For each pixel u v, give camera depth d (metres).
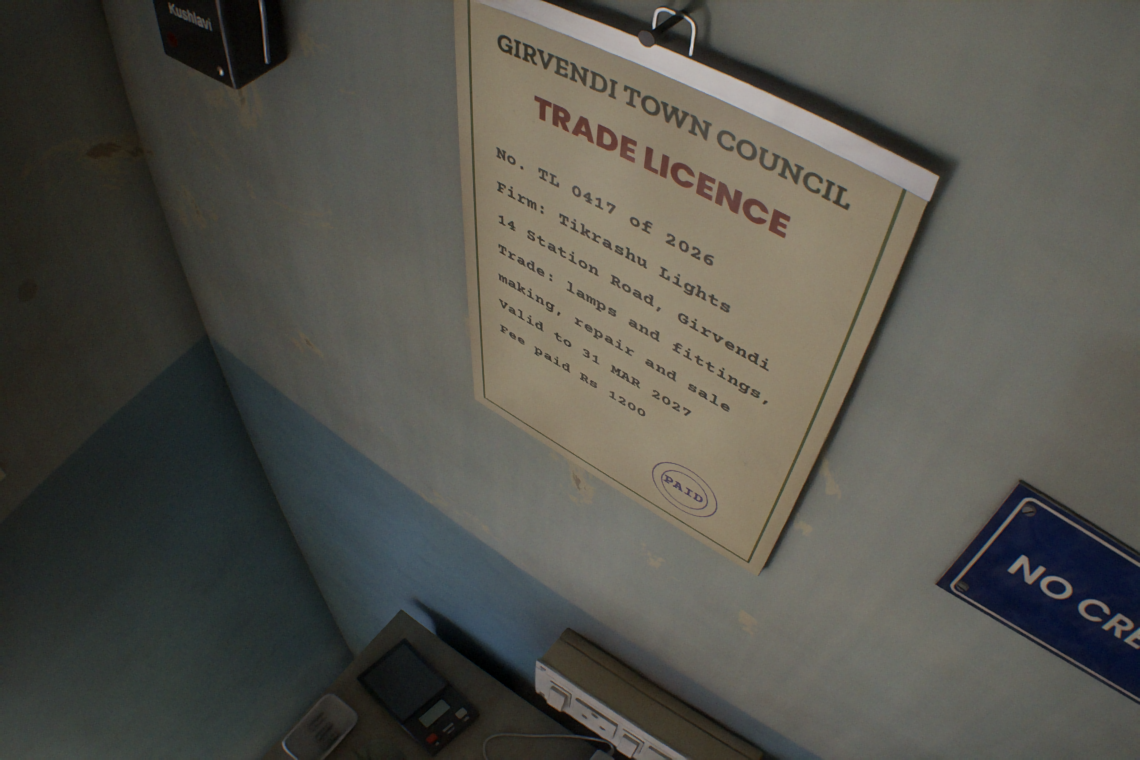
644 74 0.327
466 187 0.440
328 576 1.264
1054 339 0.293
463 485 0.705
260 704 1.389
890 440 0.381
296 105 0.500
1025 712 0.443
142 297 0.779
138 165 0.698
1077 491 0.327
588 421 0.512
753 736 0.696
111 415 0.811
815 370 0.373
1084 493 0.325
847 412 0.387
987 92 0.252
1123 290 0.261
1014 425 0.329
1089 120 0.234
